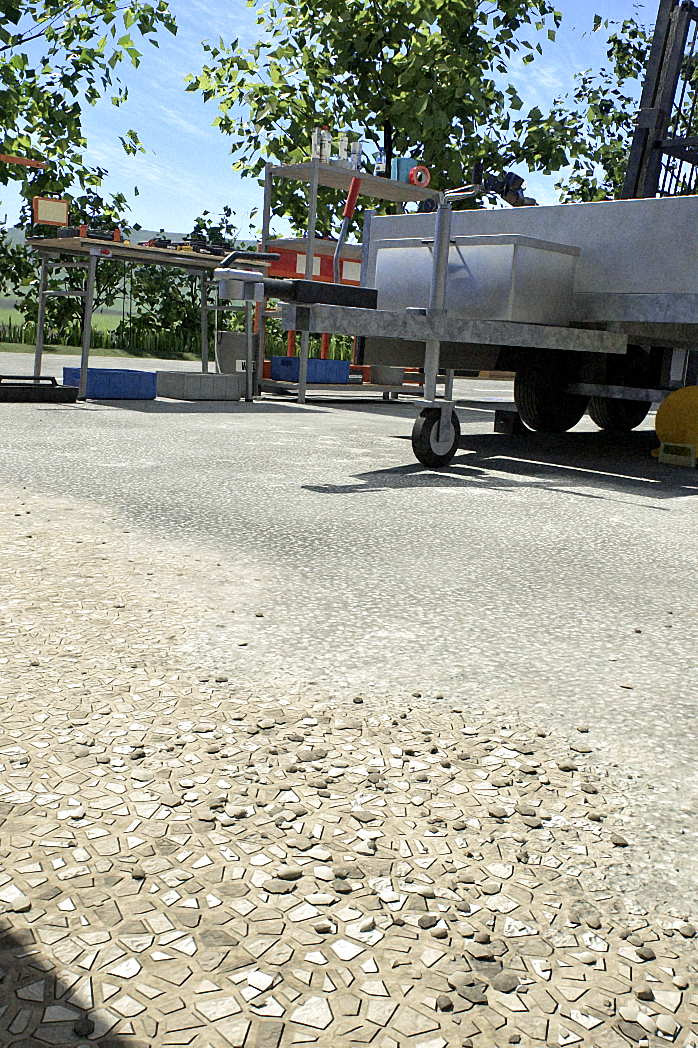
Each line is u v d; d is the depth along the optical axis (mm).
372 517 2140
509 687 1105
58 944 592
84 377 4894
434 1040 532
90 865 681
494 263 3072
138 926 615
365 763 878
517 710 1035
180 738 905
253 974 573
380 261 3431
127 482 2396
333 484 2600
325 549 1775
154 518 1959
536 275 3103
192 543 1750
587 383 4725
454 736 954
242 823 755
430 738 945
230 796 798
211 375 5530
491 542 1948
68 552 1615
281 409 5264
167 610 1318
